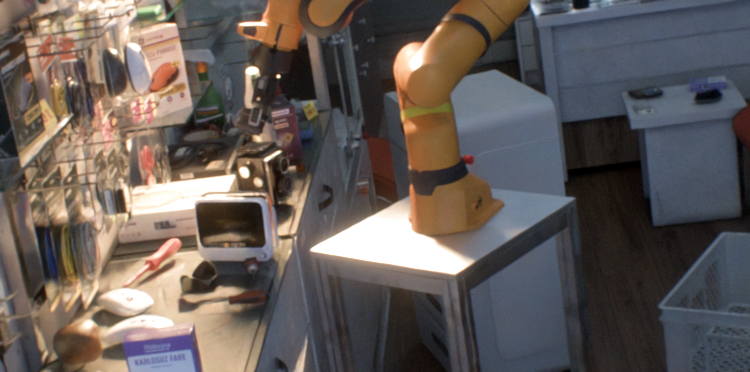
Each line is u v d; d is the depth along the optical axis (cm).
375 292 447.2
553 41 579.6
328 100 384.2
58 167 254.0
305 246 302.6
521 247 287.3
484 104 405.7
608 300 473.7
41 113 219.4
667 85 582.1
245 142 348.0
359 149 453.9
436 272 273.5
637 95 541.5
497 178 399.8
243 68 469.3
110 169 256.3
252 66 429.1
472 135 394.9
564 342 419.3
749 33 573.0
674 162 523.0
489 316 411.1
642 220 540.7
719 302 446.5
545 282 412.4
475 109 402.0
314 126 372.2
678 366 406.0
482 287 408.0
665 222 530.8
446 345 431.1
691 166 522.8
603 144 595.6
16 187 246.6
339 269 291.9
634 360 428.0
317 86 382.7
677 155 522.1
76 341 235.8
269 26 289.2
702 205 527.2
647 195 562.5
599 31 577.0
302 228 301.5
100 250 299.8
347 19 285.2
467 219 292.3
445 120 289.5
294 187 323.1
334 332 299.3
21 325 244.9
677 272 487.4
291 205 310.7
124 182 283.0
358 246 293.3
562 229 298.6
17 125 209.3
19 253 241.6
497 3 279.9
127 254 293.8
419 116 290.7
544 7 585.9
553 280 412.9
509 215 297.1
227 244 277.9
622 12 570.2
